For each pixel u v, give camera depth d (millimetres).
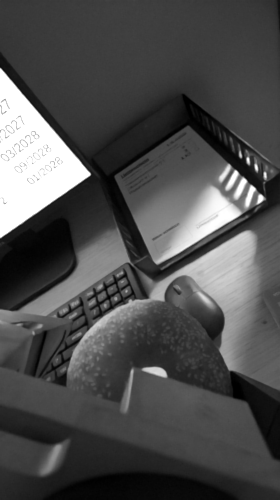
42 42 489
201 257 446
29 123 406
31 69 511
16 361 78
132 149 659
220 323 352
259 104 716
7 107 383
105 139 649
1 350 73
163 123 639
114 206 549
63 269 564
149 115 643
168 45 556
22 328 85
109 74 558
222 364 140
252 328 357
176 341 140
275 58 645
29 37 479
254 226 431
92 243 585
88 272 545
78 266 568
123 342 135
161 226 511
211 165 534
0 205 481
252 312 367
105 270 527
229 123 727
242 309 375
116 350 133
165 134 658
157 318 143
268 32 600
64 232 628
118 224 489
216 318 353
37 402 59
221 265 423
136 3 494
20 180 461
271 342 339
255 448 51
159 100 626
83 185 503
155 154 635
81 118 599
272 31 601
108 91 579
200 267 437
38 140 427
